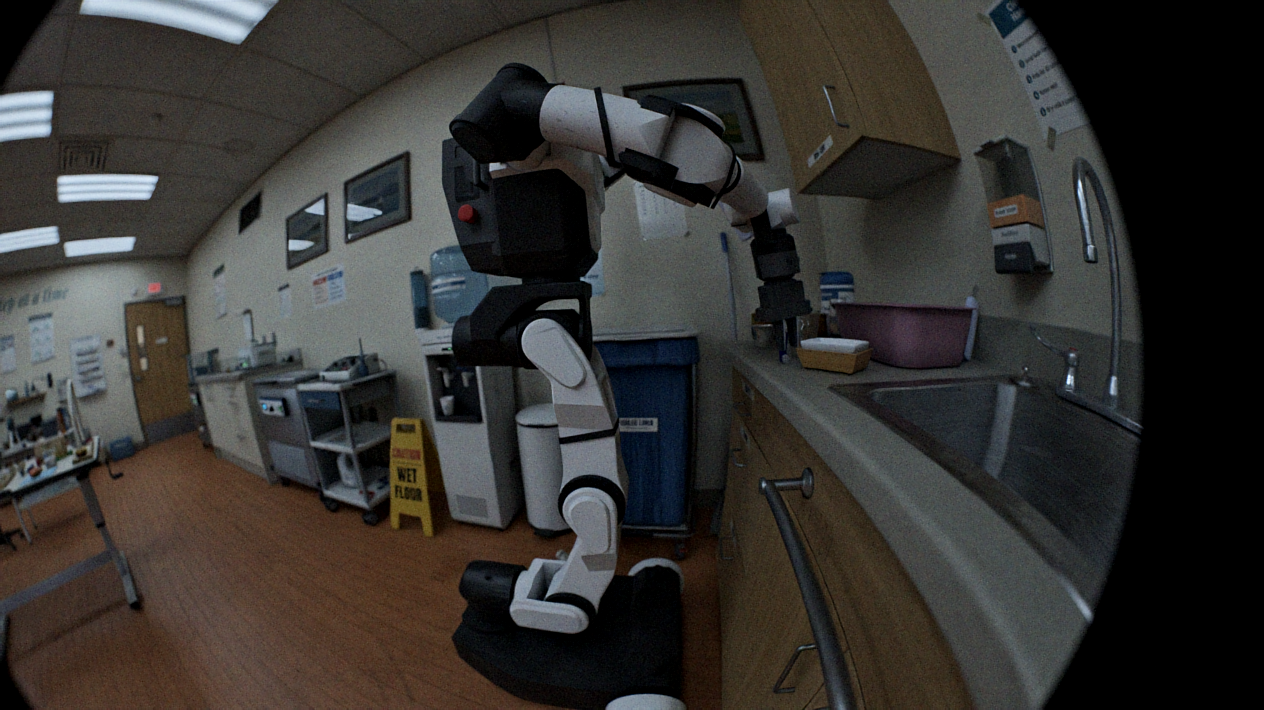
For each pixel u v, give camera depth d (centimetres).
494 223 59.3
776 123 113.0
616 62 132.4
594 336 122.8
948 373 31.7
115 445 230.2
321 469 182.2
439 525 171.2
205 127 139.4
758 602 49.6
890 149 38.3
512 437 174.1
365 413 233.7
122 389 263.7
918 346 36.4
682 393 116.8
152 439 307.9
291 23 92.0
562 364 63.1
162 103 88.3
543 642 78.0
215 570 110.2
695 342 111.6
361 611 105.7
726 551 91.2
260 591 105.3
